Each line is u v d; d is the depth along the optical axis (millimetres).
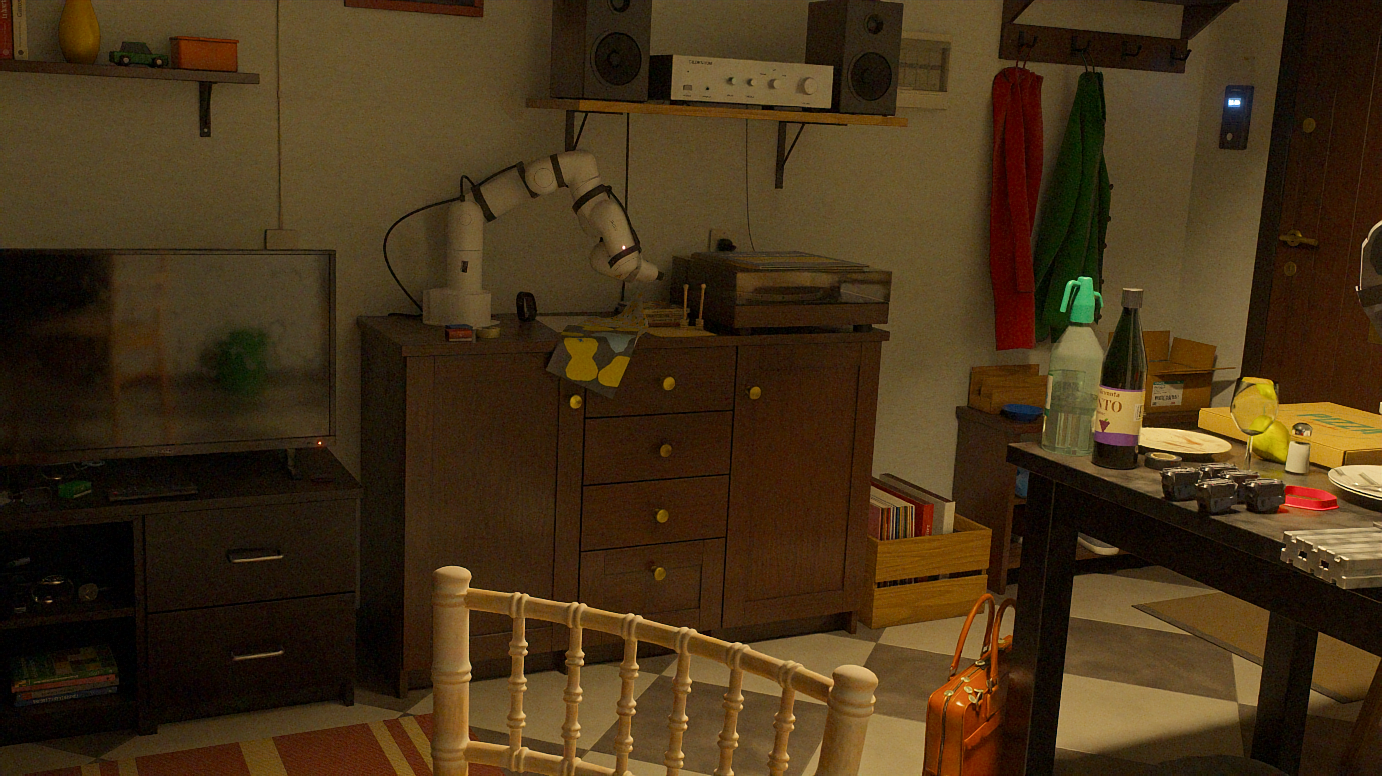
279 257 2895
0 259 2664
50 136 2883
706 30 3496
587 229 3168
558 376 3055
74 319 2743
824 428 3403
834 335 3342
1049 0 3951
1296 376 4003
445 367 2935
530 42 3300
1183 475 2131
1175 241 4344
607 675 3240
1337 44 3837
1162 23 4152
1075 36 3988
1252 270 4128
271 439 2958
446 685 1157
